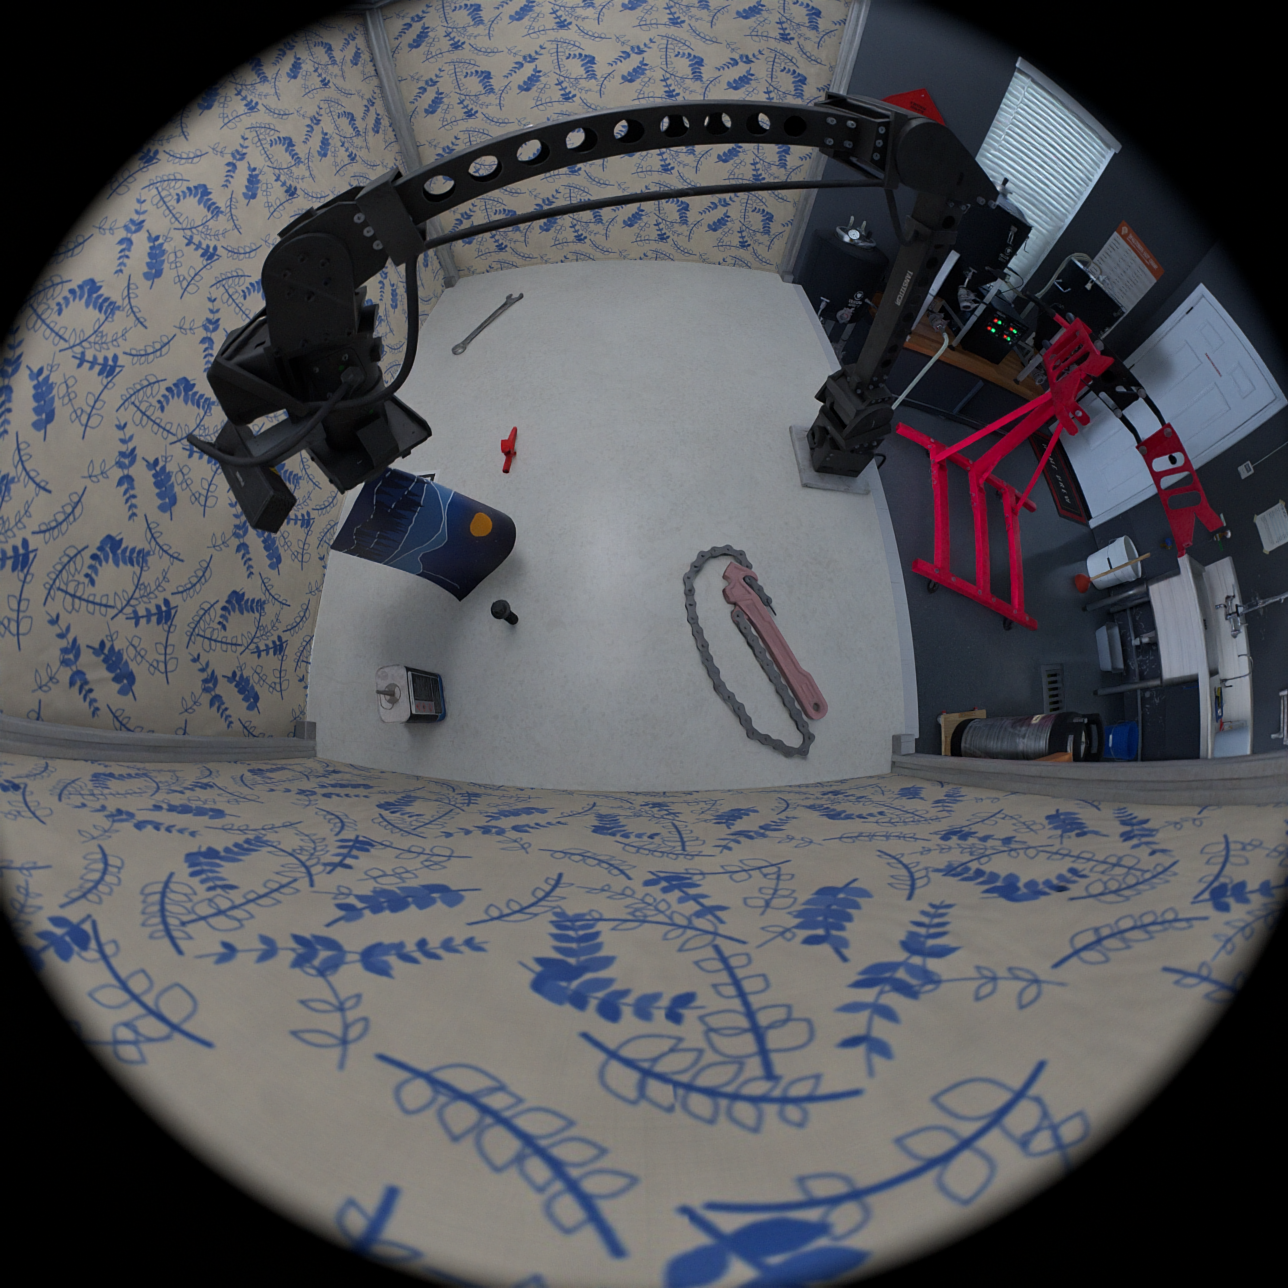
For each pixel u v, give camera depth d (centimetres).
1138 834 8.8
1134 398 53.2
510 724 51.6
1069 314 49.8
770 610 55.8
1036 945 6.7
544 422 62.8
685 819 35.7
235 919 7.5
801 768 50.8
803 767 50.8
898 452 167.7
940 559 140.3
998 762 30.6
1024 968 5.9
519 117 31.1
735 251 73.0
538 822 33.3
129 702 17.7
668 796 46.8
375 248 11.1
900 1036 5.6
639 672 53.5
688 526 58.4
